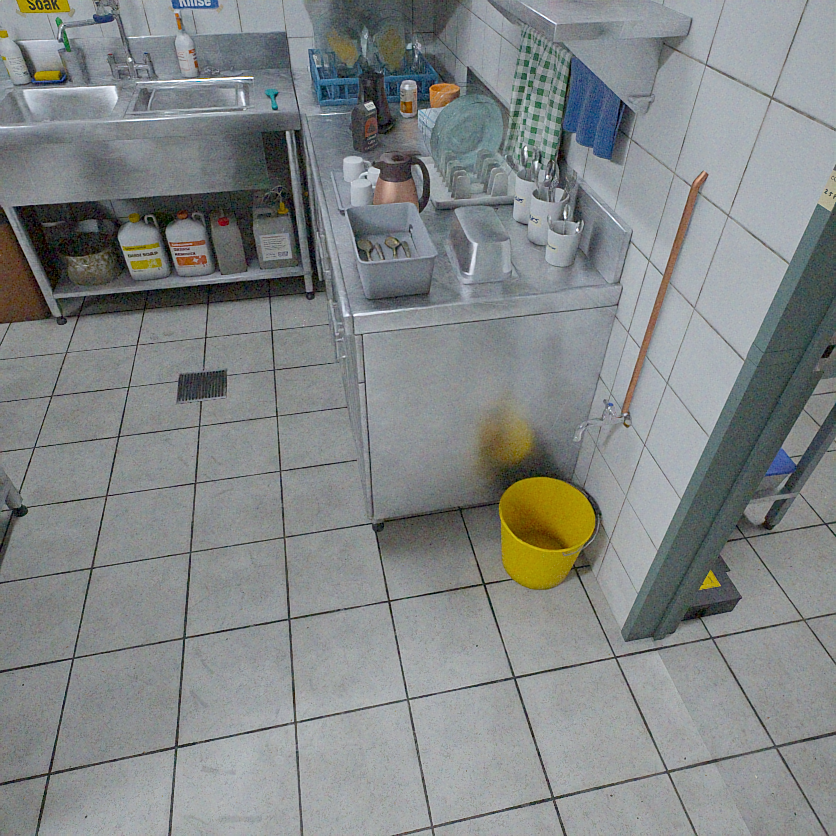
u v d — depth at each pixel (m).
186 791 1.528
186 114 2.518
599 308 1.591
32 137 2.390
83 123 2.393
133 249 2.828
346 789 1.533
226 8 2.821
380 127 2.360
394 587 1.942
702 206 1.223
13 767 1.566
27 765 1.570
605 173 1.578
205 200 3.366
